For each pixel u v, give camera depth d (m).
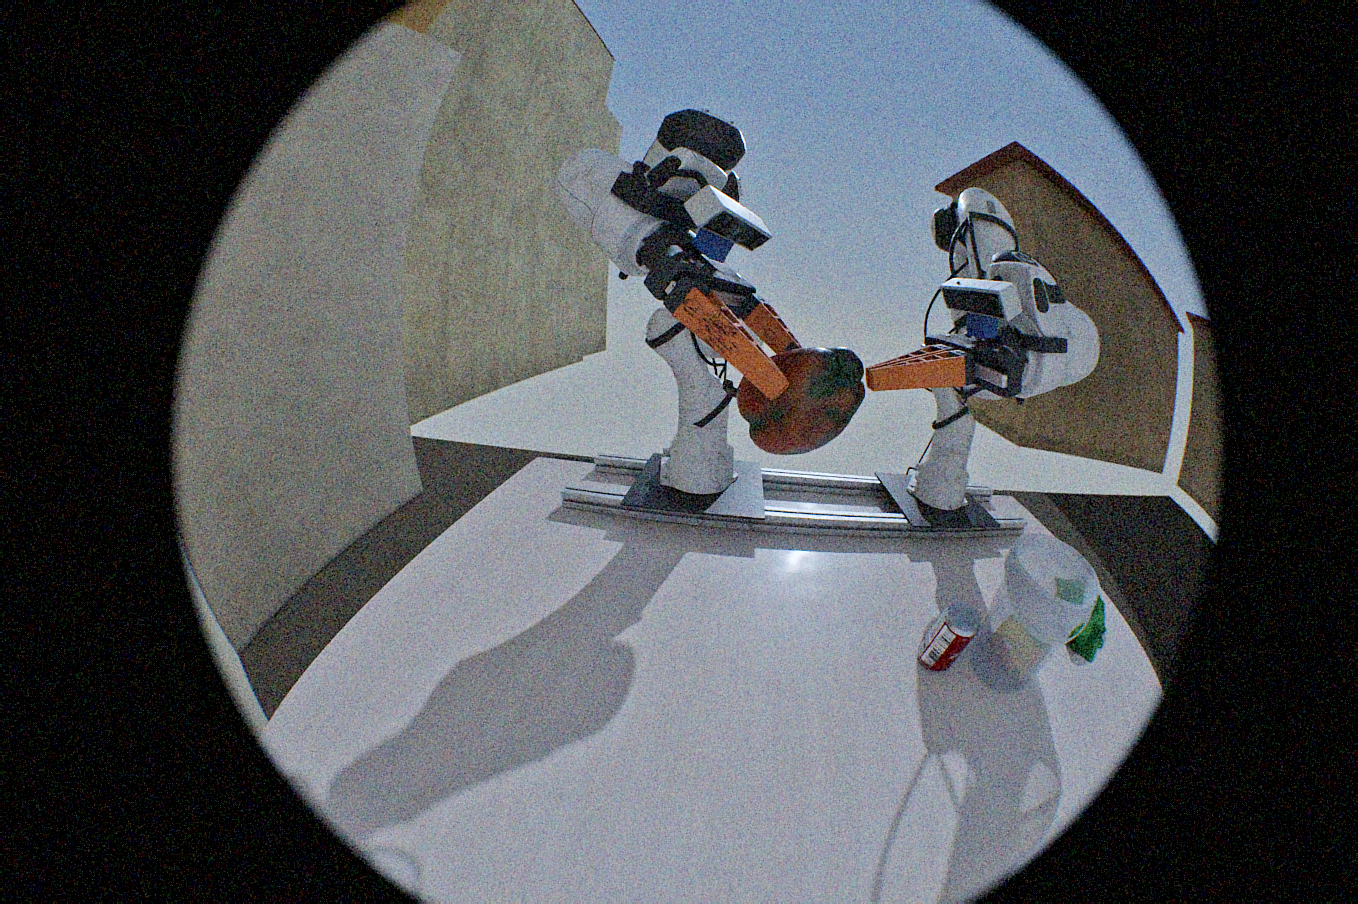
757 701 0.363
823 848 0.155
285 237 0.527
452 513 2.067
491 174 4.038
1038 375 0.205
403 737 0.199
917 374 0.234
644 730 0.317
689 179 0.239
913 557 0.638
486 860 0.096
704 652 0.442
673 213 0.254
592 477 0.944
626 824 0.194
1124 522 1.724
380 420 1.768
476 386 5.216
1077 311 0.193
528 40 2.653
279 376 0.811
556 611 0.488
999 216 0.315
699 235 0.252
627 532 0.716
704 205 0.210
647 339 0.738
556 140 5.436
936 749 0.240
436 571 0.510
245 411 0.556
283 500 0.882
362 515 1.595
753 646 0.454
